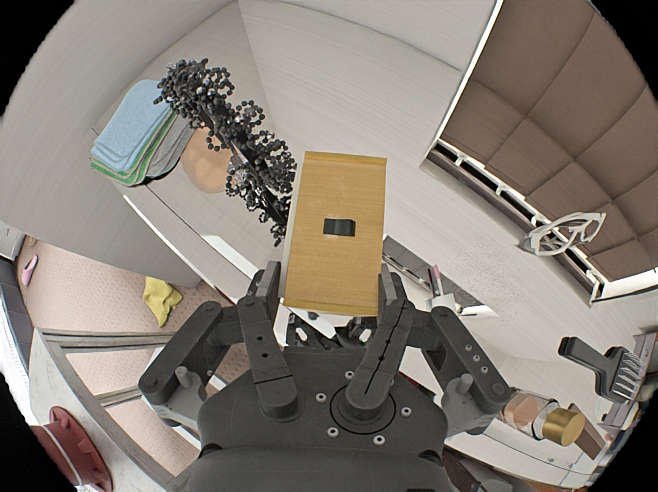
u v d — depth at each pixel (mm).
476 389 87
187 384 91
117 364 990
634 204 283
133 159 276
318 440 72
